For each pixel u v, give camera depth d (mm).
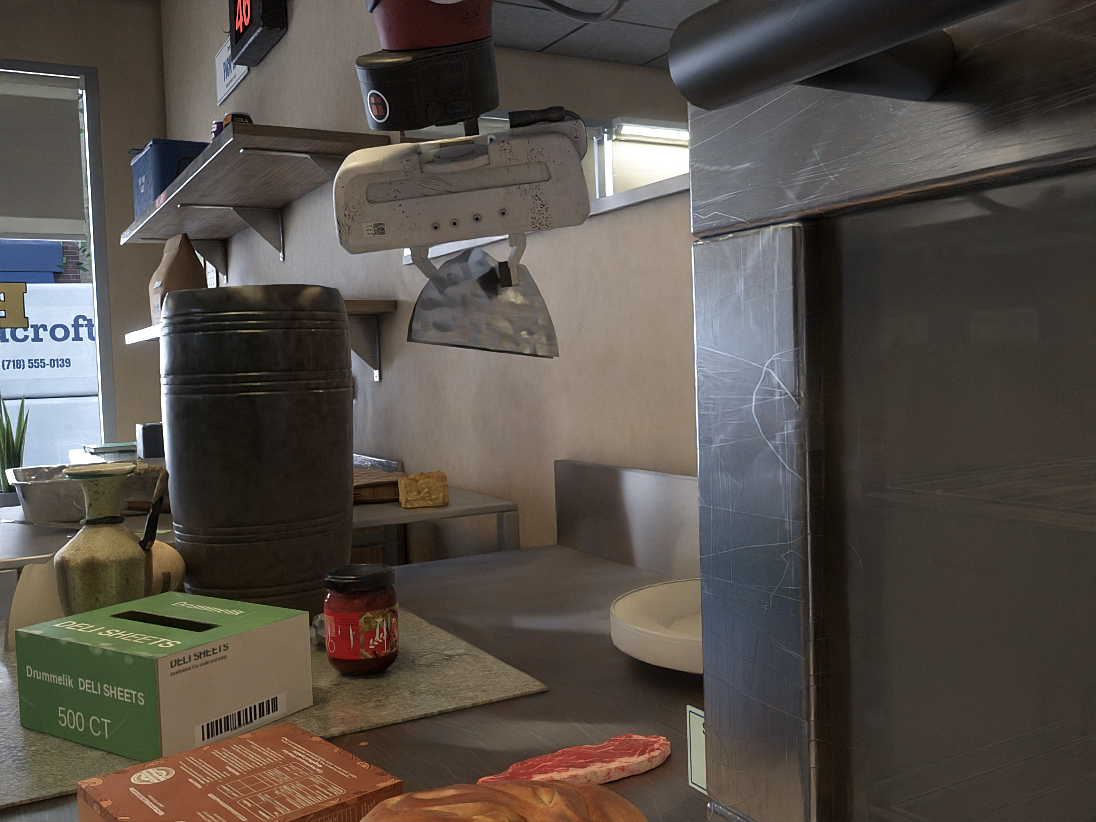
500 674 834
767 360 293
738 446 306
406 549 2008
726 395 310
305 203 2491
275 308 961
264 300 958
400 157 760
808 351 282
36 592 977
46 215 3940
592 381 1366
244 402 952
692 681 809
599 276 1337
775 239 287
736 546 309
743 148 297
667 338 1212
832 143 267
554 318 1447
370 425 2157
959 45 231
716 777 324
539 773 615
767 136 288
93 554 832
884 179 252
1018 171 221
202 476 962
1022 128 218
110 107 4062
